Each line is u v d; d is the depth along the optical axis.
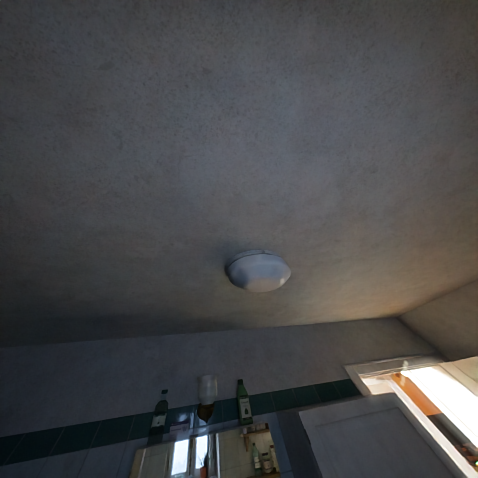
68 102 0.310
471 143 0.471
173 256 0.640
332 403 0.820
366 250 0.780
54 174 0.391
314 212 0.576
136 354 1.069
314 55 0.308
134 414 0.808
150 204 0.476
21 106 0.306
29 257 0.554
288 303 1.098
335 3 0.270
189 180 0.442
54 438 0.709
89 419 0.778
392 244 0.773
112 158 0.383
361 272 0.926
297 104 0.357
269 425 0.830
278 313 1.201
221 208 0.516
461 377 1.162
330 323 1.524
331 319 1.466
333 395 0.986
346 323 1.548
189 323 1.121
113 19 0.254
